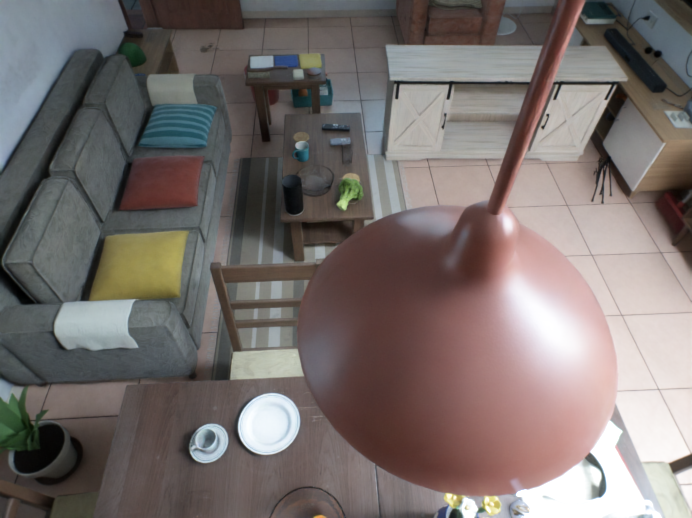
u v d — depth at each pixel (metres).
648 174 3.013
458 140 3.464
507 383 0.362
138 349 2.015
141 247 2.196
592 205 3.184
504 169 0.313
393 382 0.377
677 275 2.821
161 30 3.789
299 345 0.460
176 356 2.099
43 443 2.000
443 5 4.034
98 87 2.540
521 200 3.209
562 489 1.373
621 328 2.588
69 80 2.667
